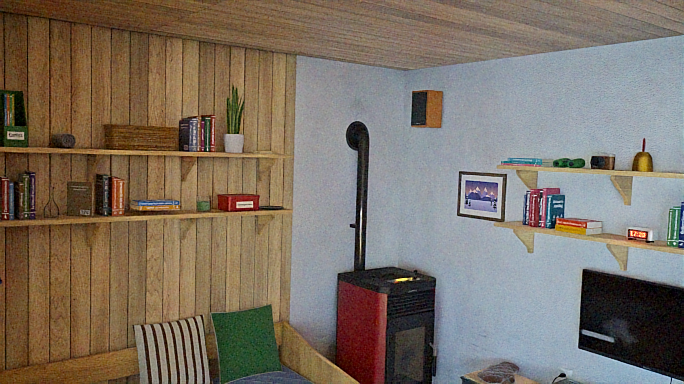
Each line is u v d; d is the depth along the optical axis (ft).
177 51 11.020
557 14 8.275
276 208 11.797
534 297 11.630
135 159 10.691
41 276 9.900
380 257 14.426
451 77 13.272
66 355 10.228
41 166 9.781
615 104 10.280
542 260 11.474
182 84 11.133
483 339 12.653
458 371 13.230
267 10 8.587
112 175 10.470
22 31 9.481
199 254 11.569
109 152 9.744
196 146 10.812
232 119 11.309
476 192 12.698
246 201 11.458
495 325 12.395
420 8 8.171
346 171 13.606
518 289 11.925
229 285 12.010
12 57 9.423
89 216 9.791
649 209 9.845
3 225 8.903
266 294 12.553
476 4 7.865
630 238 9.641
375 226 14.257
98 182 10.129
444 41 10.521
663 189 9.664
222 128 11.673
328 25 9.481
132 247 10.773
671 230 9.065
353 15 8.721
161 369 10.608
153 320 11.108
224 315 11.726
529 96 11.657
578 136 10.839
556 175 11.207
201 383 11.048
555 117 11.208
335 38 10.566
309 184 13.012
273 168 12.436
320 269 13.359
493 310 12.430
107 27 10.249
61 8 8.937
